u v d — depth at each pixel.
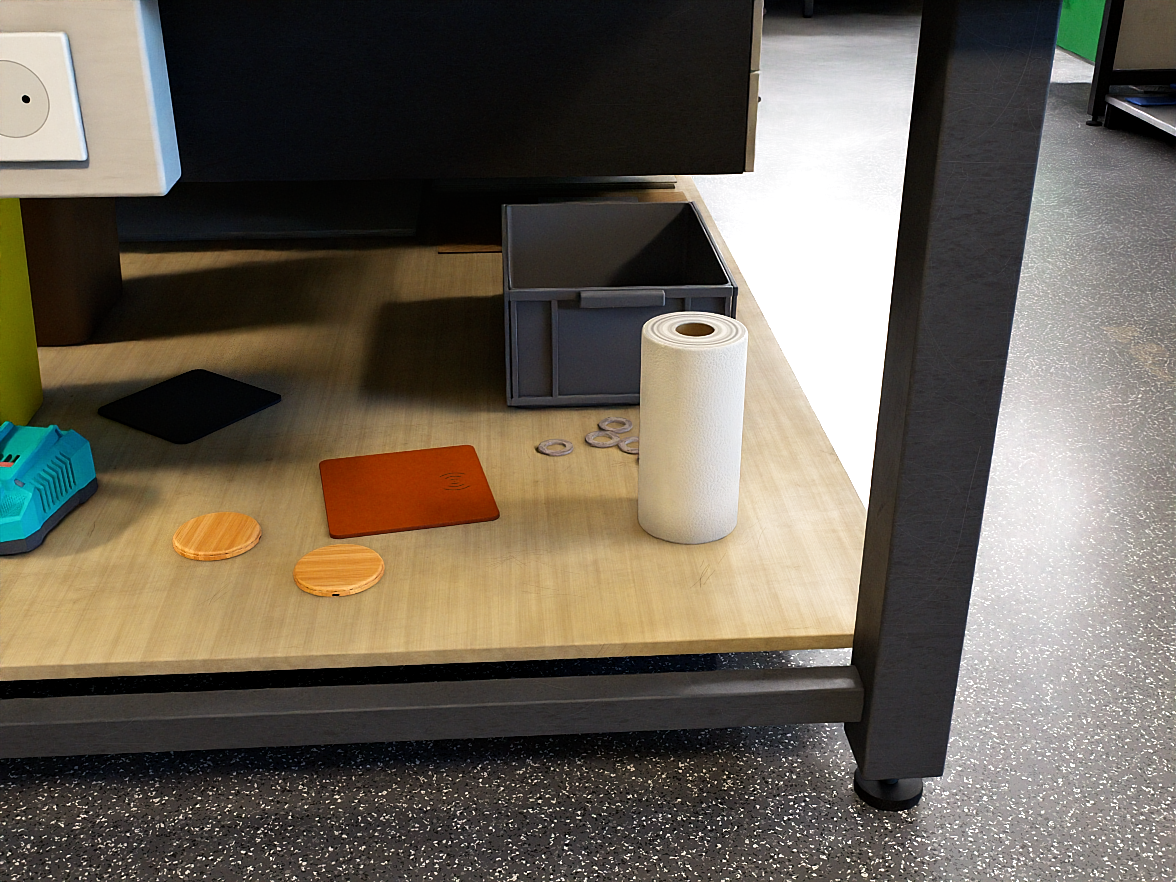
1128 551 1.745
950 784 1.332
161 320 2.050
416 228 2.485
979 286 1.048
